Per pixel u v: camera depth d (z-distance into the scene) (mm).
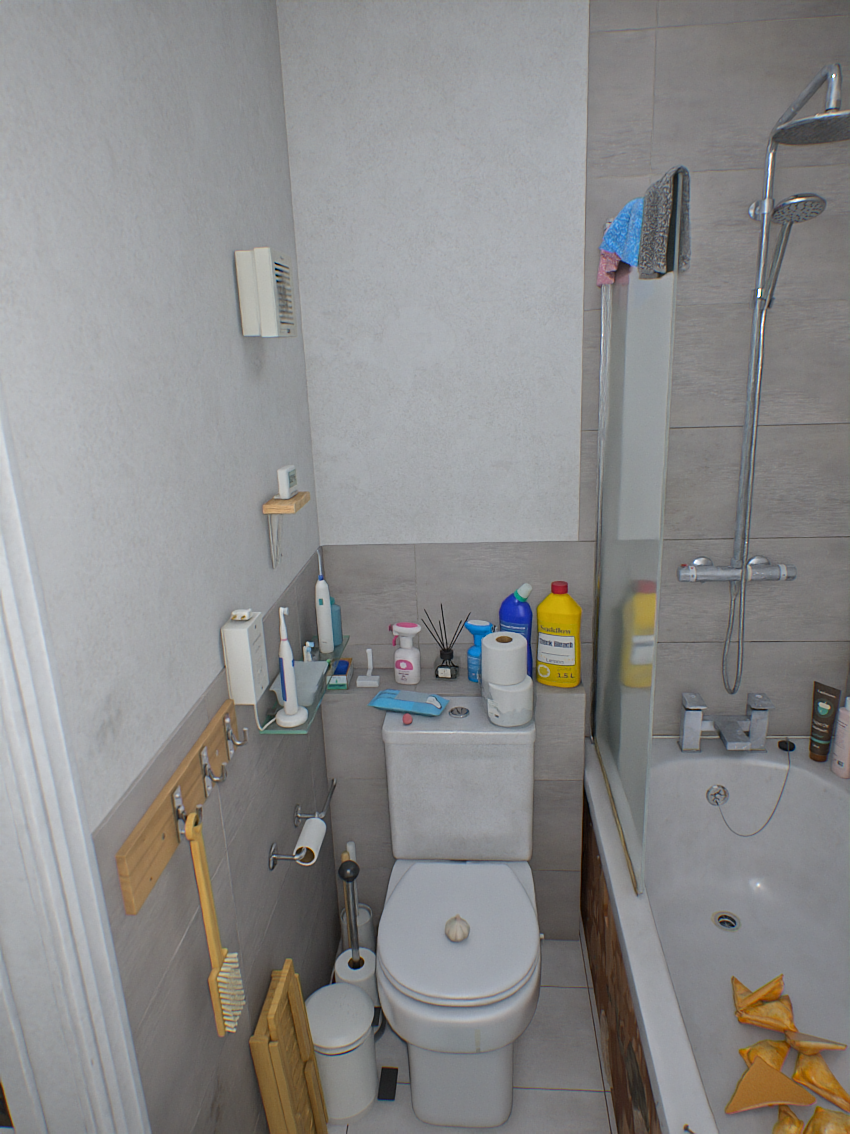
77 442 865
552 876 2171
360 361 1960
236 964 1179
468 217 1840
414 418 1993
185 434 1178
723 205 1784
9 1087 818
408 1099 1782
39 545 789
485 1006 1528
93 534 898
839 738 1951
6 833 732
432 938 1655
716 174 1766
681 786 2085
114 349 955
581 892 2316
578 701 2003
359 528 2093
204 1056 1195
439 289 1894
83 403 879
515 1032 1543
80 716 863
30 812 730
